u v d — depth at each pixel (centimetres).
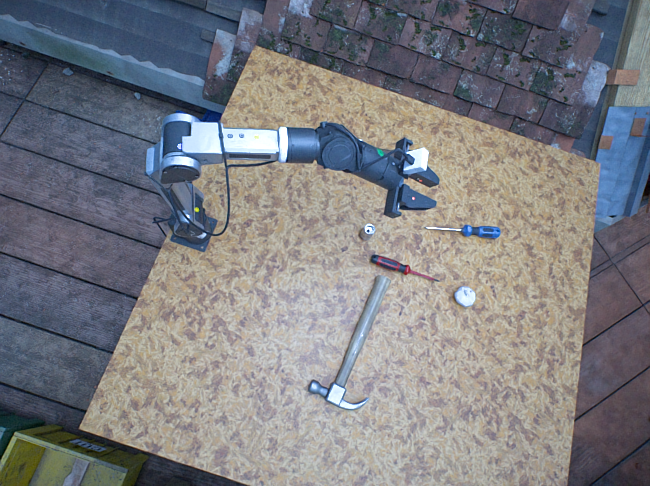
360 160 72.2
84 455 137.3
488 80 156.3
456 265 113.3
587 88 154.7
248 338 101.7
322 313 105.5
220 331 101.5
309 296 106.4
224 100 171.2
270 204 112.6
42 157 195.2
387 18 152.7
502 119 160.7
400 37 154.0
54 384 167.7
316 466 95.1
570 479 178.3
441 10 149.2
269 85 123.7
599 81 154.2
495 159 124.7
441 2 148.7
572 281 115.6
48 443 137.2
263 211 111.8
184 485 156.2
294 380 100.0
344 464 95.8
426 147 123.3
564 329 111.2
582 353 195.5
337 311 106.1
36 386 166.7
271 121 120.2
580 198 123.9
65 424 163.9
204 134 67.5
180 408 95.5
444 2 148.6
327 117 122.6
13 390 165.4
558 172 125.8
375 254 109.9
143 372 96.9
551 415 104.2
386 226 114.4
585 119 157.1
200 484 163.0
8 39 186.9
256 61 125.7
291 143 68.8
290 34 158.1
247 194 112.8
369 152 72.9
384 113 125.2
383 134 123.0
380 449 97.6
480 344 107.6
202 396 96.8
